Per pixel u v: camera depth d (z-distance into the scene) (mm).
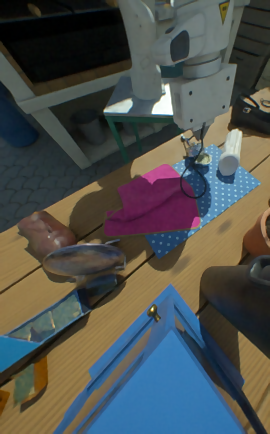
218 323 226
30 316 227
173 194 328
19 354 186
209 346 195
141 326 195
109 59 933
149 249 281
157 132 1642
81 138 1496
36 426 175
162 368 57
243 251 281
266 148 431
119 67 972
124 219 292
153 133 1632
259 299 87
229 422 53
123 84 677
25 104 791
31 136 1480
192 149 357
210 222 311
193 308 235
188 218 311
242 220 314
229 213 322
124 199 312
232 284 129
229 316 131
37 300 238
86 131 1282
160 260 271
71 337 216
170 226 301
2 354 186
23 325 211
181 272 261
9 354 186
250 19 1754
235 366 203
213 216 316
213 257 275
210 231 301
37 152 1456
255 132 469
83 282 252
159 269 263
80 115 1332
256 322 86
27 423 176
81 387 191
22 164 1372
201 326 218
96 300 239
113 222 306
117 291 246
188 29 168
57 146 1504
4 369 180
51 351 208
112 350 201
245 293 104
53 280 252
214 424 51
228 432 51
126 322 225
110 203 331
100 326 223
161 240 288
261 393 191
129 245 284
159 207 323
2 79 694
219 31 174
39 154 1443
